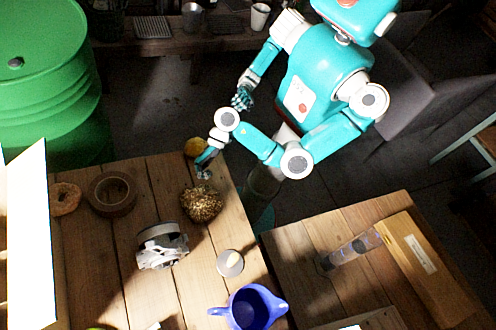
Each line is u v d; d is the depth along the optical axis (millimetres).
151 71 2267
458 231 2086
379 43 1838
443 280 913
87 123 1286
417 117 1789
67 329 616
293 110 893
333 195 2023
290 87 859
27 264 397
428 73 2154
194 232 813
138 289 711
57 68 983
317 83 753
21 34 1029
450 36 3596
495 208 1915
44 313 357
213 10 2168
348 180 2118
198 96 2235
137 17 1926
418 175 2287
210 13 2141
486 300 1851
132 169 871
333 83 718
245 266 794
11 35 1017
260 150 748
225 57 2533
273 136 1105
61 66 993
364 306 867
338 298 868
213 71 2412
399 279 935
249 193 1329
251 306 741
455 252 1989
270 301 663
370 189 2117
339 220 1001
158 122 2033
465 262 1964
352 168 2184
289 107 901
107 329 657
